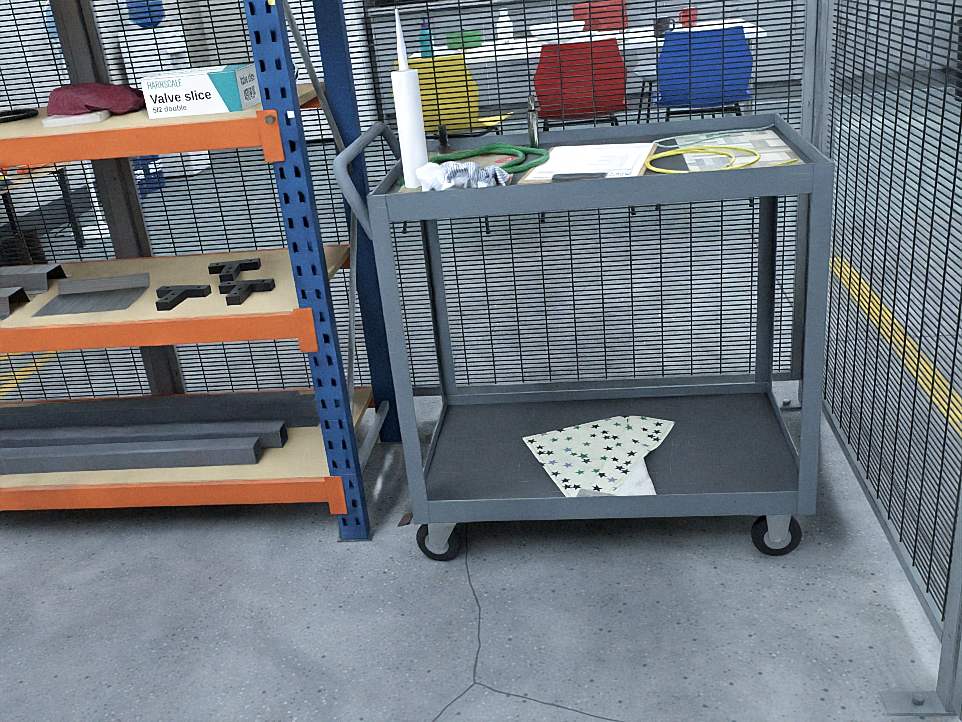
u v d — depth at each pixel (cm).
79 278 233.3
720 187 160.9
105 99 202.4
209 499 214.7
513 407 234.6
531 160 194.2
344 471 207.7
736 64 415.8
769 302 220.0
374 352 246.1
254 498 213.2
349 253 235.4
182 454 219.9
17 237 445.2
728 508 186.4
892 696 156.1
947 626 149.0
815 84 219.1
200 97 188.3
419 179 176.7
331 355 196.4
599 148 196.8
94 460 222.8
